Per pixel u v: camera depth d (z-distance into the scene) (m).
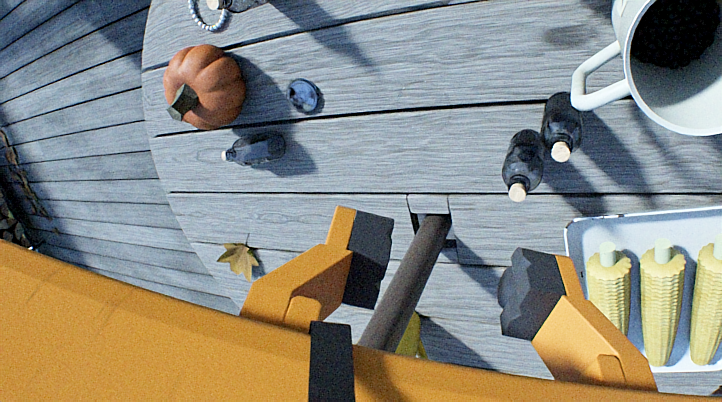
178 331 0.063
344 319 0.767
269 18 0.516
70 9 1.689
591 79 0.405
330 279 0.095
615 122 0.416
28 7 1.809
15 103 2.315
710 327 0.427
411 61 0.475
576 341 0.094
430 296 0.651
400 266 0.517
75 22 1.719
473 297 0.618
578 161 0.454
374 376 0.063
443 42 0.450
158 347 0.060
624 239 0.473
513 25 0.411
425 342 0.713
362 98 0.524
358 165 0.578
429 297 0.653
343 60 0.507
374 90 0.512
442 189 0.546
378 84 0.506
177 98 0.532
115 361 0.056
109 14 1.609
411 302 0.472
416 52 0.467
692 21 0.316
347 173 0.593
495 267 0.580
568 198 0.482
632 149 0.422
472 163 0.510
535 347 0.106
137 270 2.655
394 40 0.470
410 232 0.602
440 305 0.653
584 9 0.375
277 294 0.083
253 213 0.715
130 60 1.694
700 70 0.314
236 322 0.067
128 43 1.649
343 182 0.604
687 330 0.495
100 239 2.682
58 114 2.145
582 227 0.489
